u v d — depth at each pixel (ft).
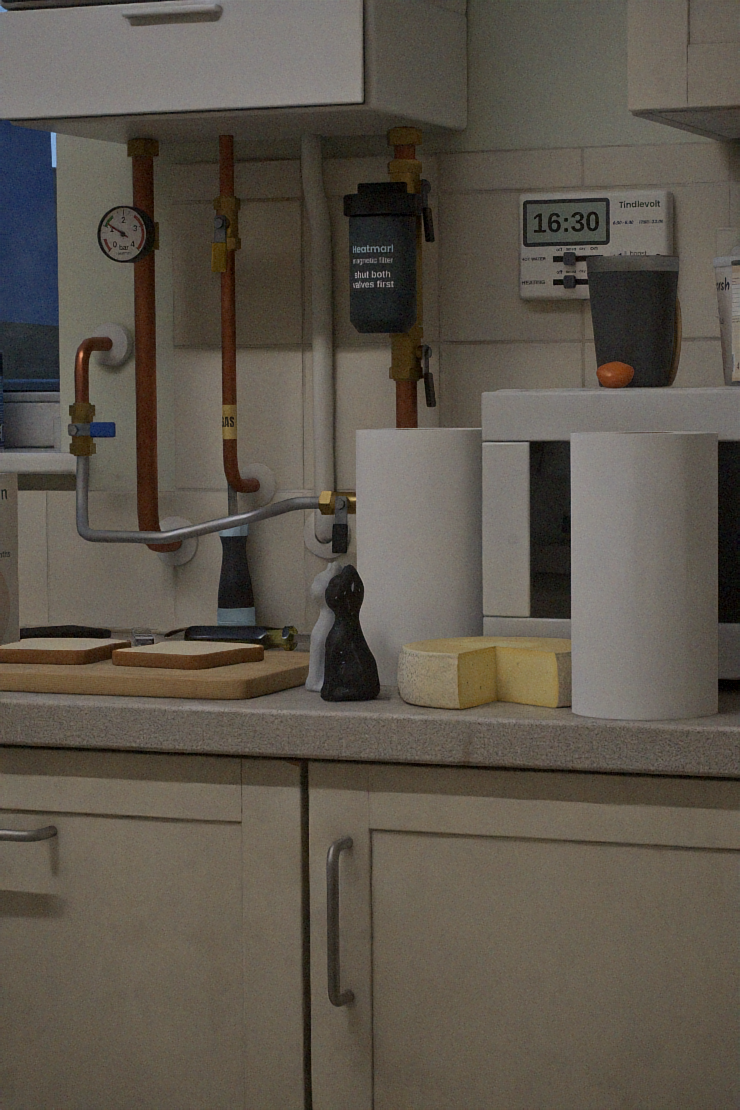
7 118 8.870
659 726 7.143
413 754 7.394
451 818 7.427
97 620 9.900
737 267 7.972
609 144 9.125
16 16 8.833
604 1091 7.326
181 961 7.762
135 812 7.775
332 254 9.482
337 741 7.473
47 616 9.974
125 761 7.777
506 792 7.365
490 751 7.313
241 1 8.545
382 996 7.544
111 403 9.855
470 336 9.317
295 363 9.556
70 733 7.771
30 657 8.210
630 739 7.170
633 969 7.276
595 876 7.299
